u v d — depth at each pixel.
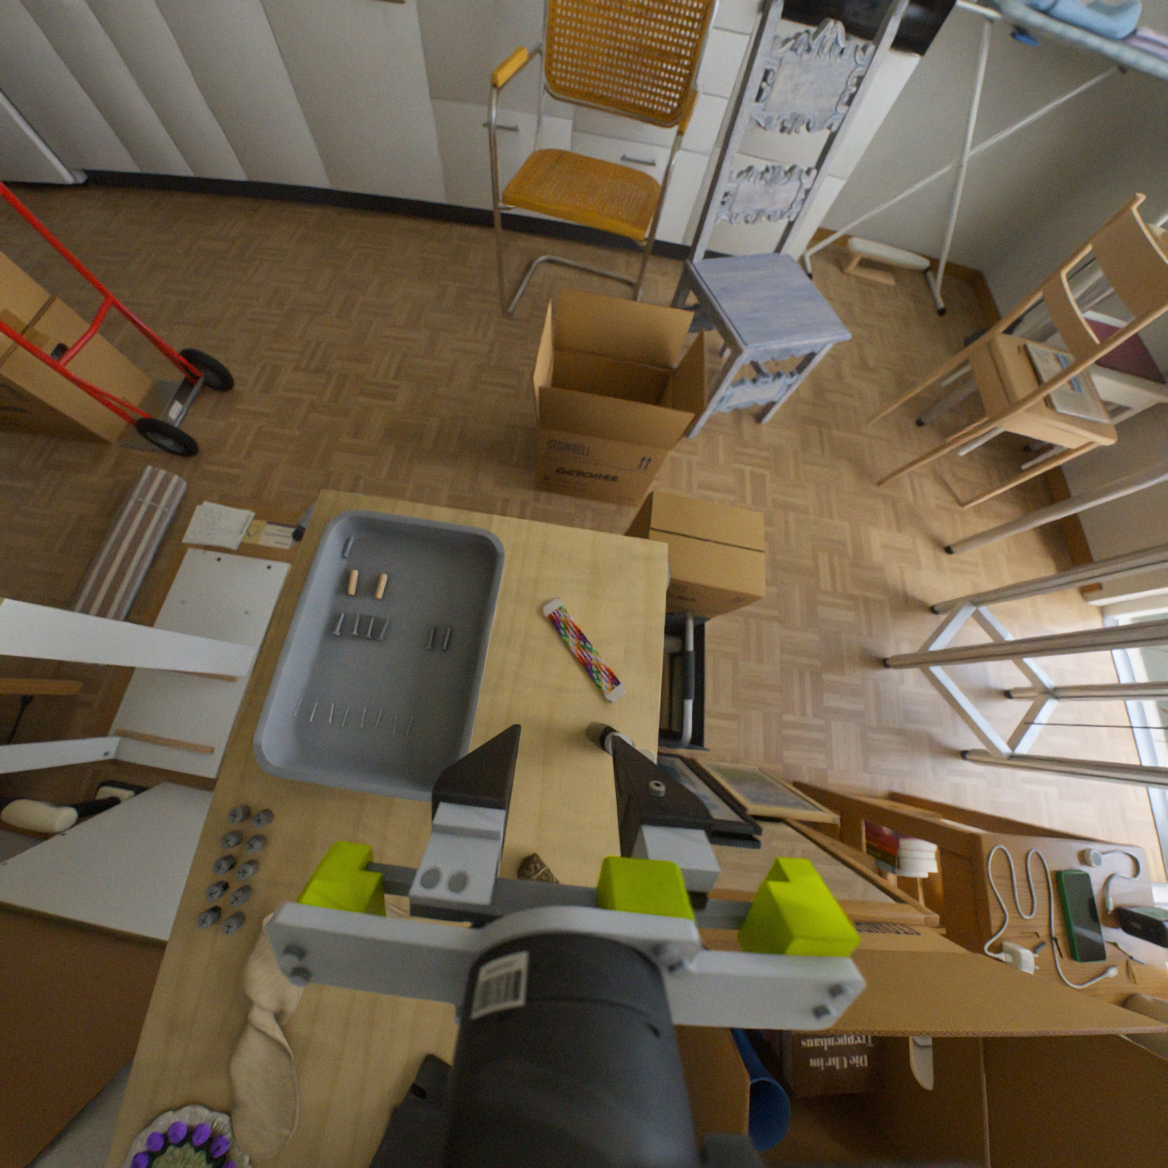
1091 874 0.578
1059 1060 0.314
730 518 0.846
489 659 0.401
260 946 0.302
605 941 0.078
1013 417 1.015
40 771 0.924
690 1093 0.321
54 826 0.719
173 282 1.475
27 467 1.180
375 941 0.083
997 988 0.312
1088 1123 0.285
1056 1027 0.252
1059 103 1.155
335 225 1.643
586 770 0.375
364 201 1.655
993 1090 0.352
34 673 0.994
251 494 1.209
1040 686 1.085
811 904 0.094
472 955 0.083
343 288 1.519
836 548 1.312
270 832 0.338
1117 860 0.588
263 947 0.302
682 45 0.936
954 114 1.368
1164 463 0.806
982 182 1.541
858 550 1.317
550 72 1.042
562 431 0.976
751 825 0.671
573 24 1.058
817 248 1.763
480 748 0.145
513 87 1.212
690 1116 0.061
